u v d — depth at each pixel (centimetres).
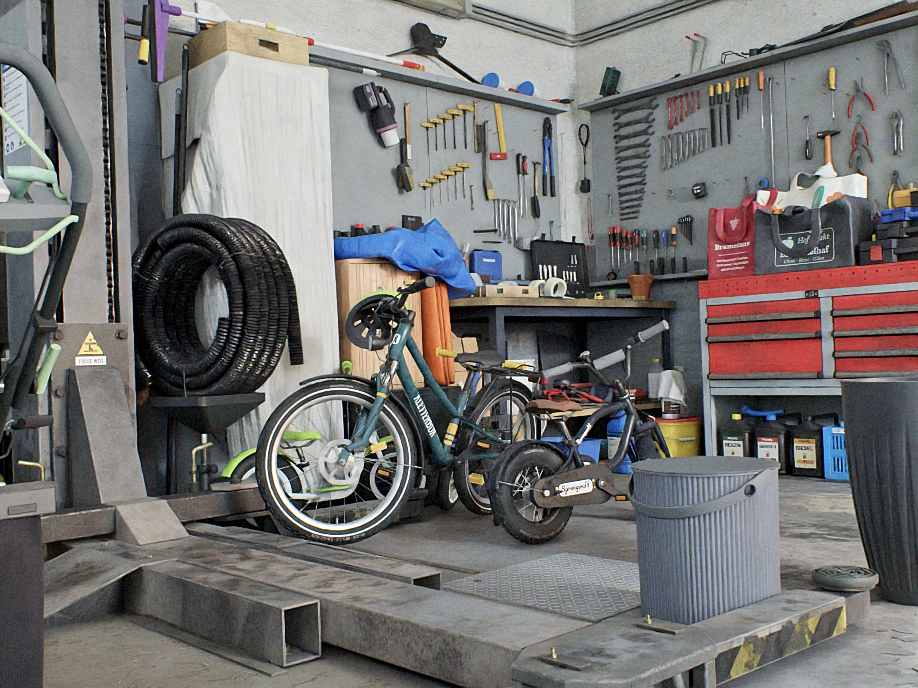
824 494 387.1
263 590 204.8
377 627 185.7
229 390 321.8
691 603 197.4
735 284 451.9
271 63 363.0
